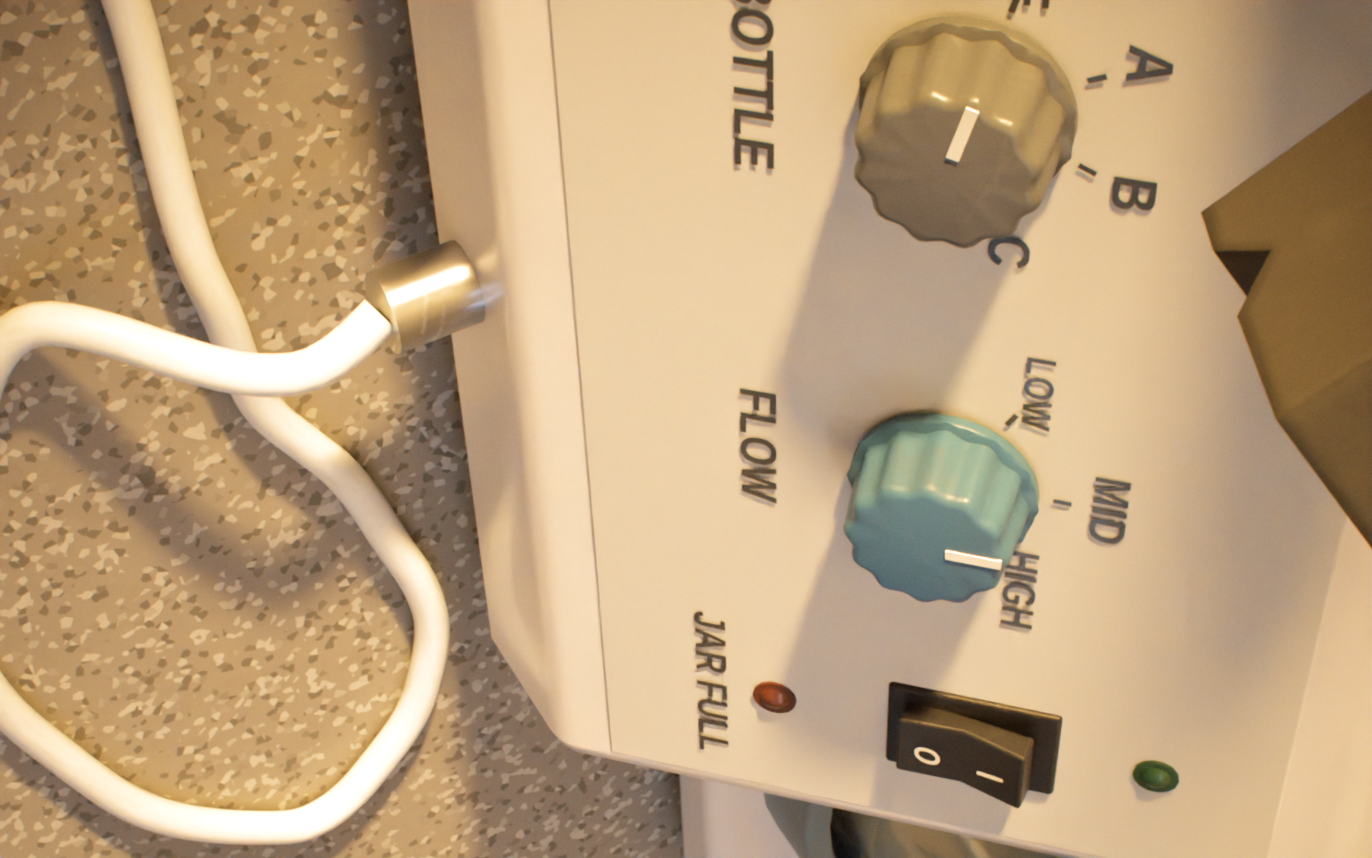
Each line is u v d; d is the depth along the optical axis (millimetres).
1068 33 395
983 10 397
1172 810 524
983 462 457
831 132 423
